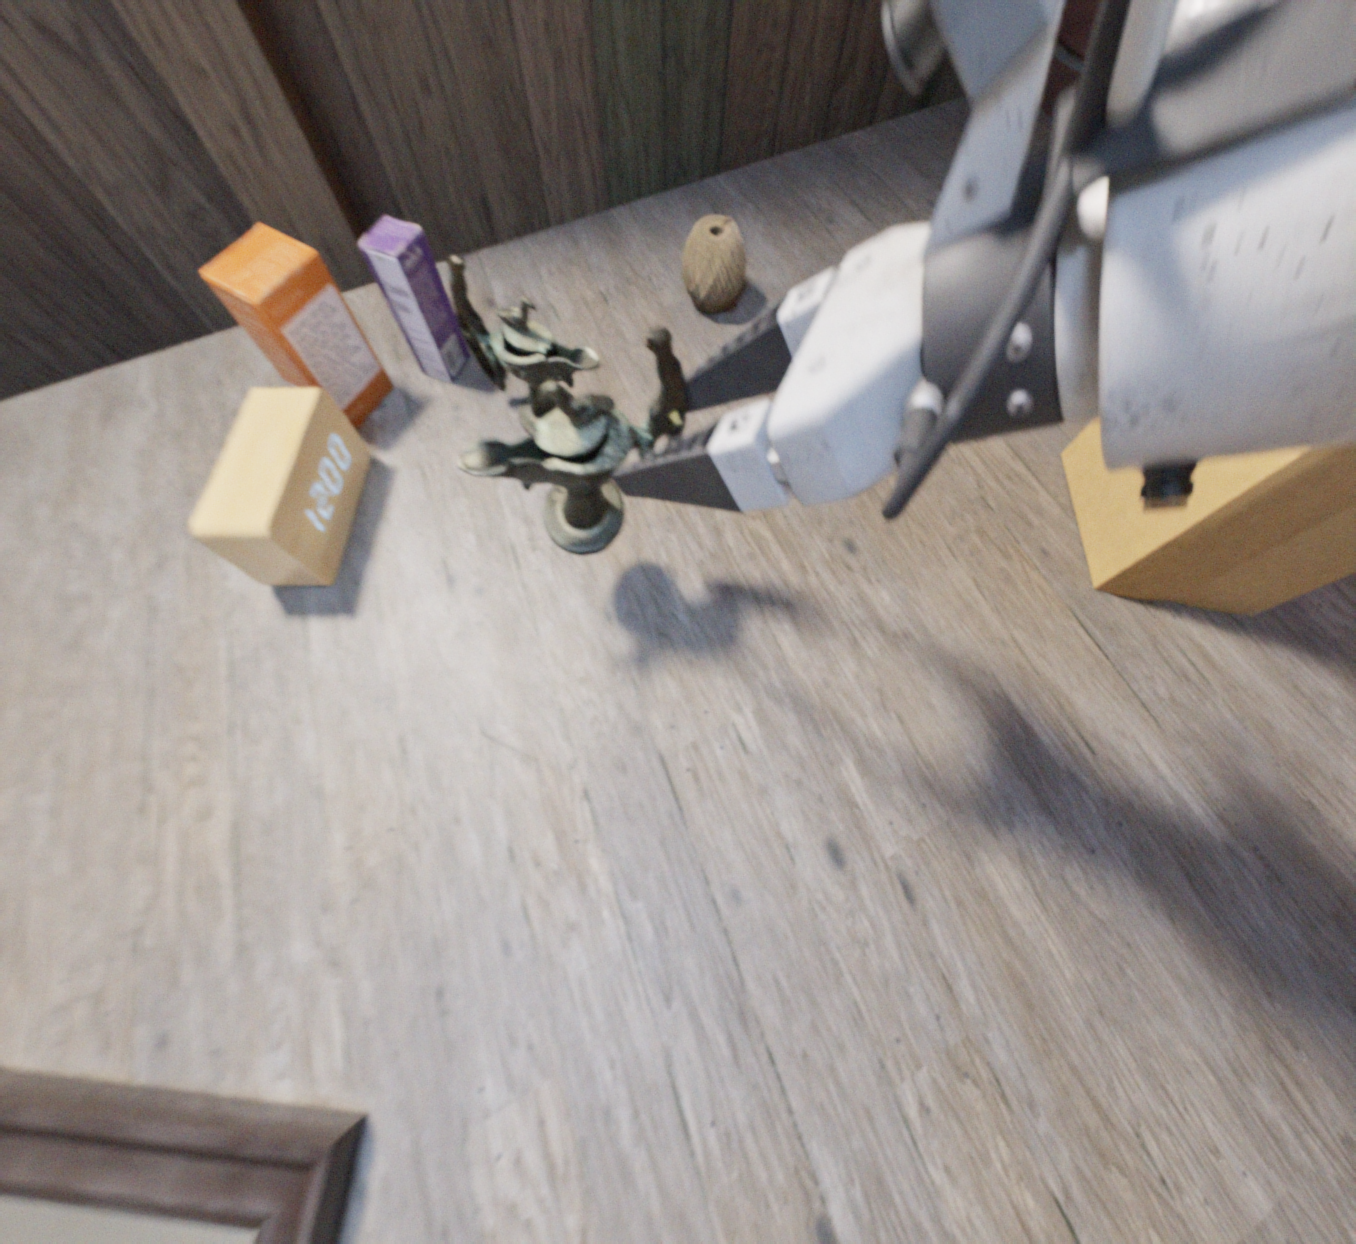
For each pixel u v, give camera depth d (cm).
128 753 32.8
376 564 38.4
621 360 47.0
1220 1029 26.6
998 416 13.0
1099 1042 26.4
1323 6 6.7
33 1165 23.6
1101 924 28.5
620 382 45.8
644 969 27.8
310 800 31.5
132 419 44.5
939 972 27.7
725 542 38.9
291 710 33.8
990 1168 24.5
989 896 29.1
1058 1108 25.3
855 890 29.3
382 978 27.8
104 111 45.4
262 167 46.2
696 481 20.1
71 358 57.6
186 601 37.2
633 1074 26.0
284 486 32.7
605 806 31.3
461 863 30.0
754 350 22.1
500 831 30.7
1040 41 8.9
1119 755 32.2
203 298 58.6
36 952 28.4
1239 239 7.9
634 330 48.6
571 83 58.2
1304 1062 26.0
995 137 10.3
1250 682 34.1
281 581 36.3
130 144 47.5
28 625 36.5
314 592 37.4
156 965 28.1
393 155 56.1
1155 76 7.8
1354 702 33.5
